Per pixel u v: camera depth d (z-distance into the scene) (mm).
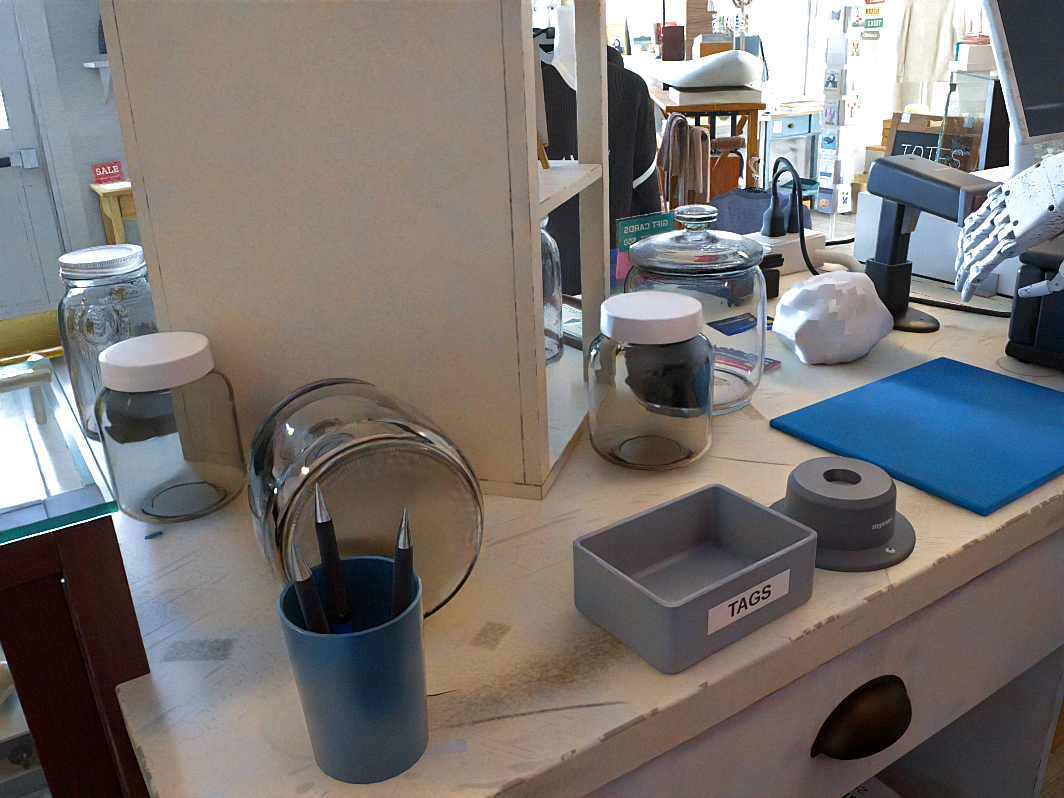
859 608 599
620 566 621
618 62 2647
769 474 771
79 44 4262
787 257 1338
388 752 467
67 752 566
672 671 538
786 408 898
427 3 625
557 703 523
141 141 730
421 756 488
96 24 4276
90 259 840
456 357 719
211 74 691
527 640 578
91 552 518
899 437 808
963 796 1059
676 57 4202
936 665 713
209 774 480
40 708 549
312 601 432
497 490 753
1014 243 847
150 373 679
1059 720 1248
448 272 694
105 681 545
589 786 502
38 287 4547
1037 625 799
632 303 770
